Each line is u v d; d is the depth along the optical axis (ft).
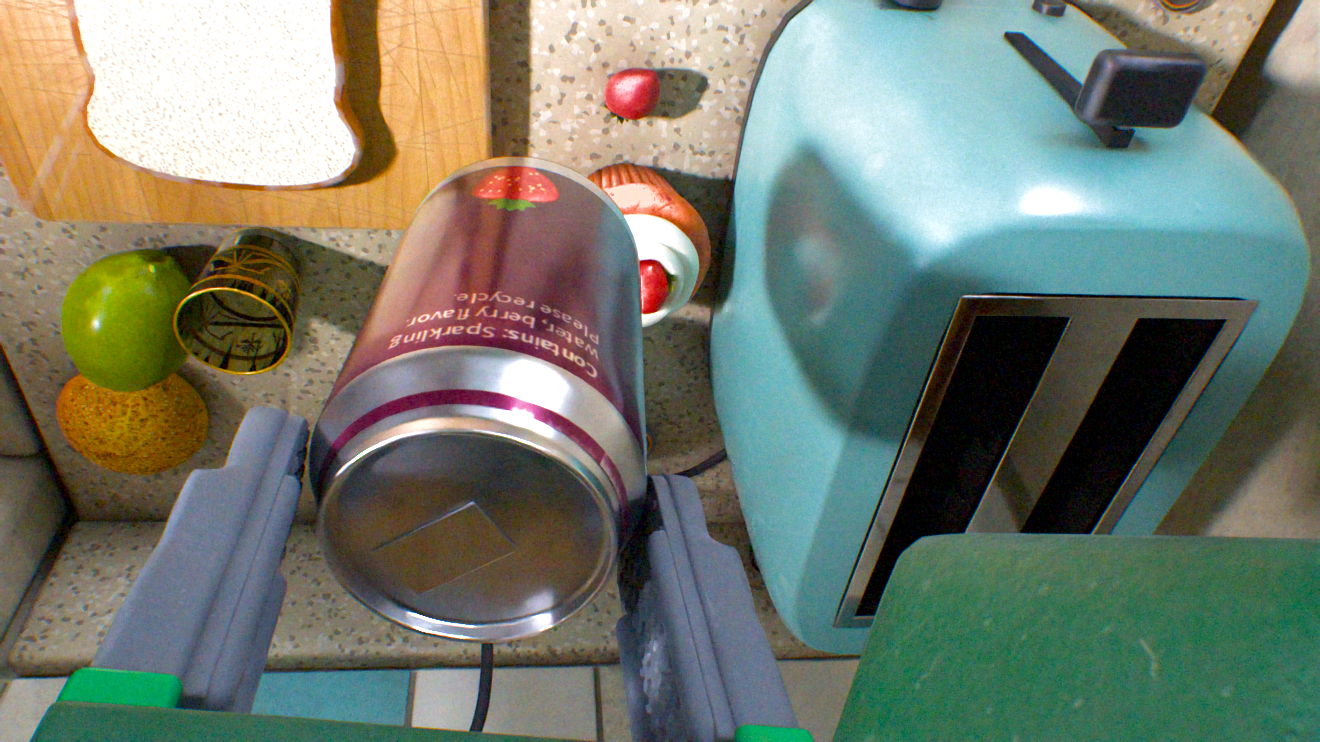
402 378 0.509
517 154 1.392
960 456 1.164
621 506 0.545
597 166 1.420
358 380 0.523
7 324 1.495
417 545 0.539
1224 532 1.576
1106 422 1.152
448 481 0.516
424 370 0.508
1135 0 1.332
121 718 0.307
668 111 1.371
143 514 1.827
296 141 1.234
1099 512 1.166
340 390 0.532
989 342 1.090
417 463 0.507
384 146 1.298
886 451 1.033
